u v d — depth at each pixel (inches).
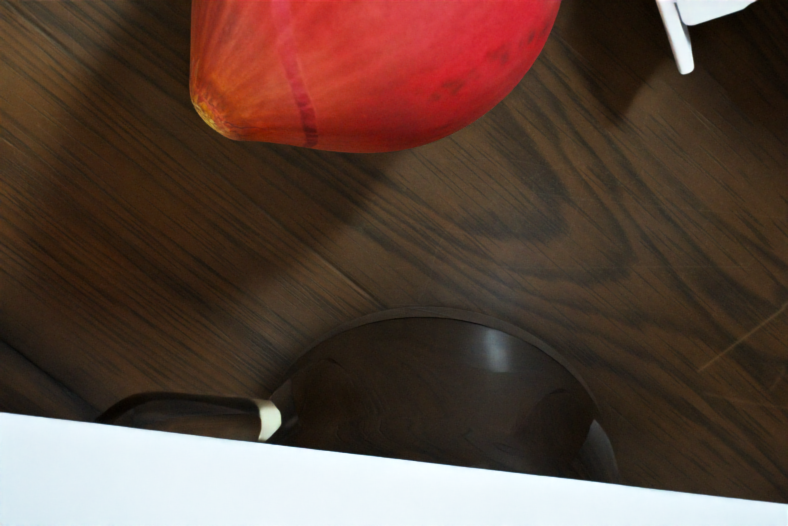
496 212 14.31
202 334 15.48
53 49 13.84
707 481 15.86
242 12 10.54
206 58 10.90
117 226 14.85
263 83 10.70
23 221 14.94
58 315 15.54
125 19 13.59
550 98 13.59
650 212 14.13
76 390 16.07
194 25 11.03
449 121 11.12
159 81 13.91
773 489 15.83
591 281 14.63
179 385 15.88
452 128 11.32
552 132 13.78
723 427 15.44
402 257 14.70
